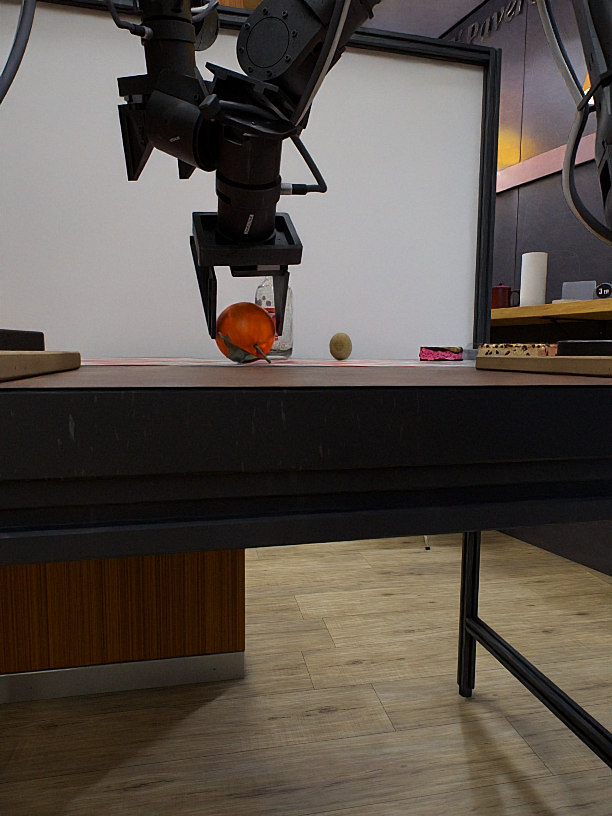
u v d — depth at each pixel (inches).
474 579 54.42
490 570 88.37
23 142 42.88
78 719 51.66
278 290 22.88
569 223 91.02
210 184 46.45
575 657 63.10
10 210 43.14
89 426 7.60
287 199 48.08
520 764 46.51
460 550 97.28
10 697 53.98
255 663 61.26
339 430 8.46
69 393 7.50
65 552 8.07
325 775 45.09
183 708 53.41
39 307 44.31
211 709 53.30
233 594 57.53
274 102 18.58
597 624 70.92
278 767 45.92
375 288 50.76
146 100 24.15
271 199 19.83
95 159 44.19
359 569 88.27
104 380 9.37
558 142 92.41
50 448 7.51
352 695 55.69
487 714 52.95
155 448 7.84
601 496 10.27
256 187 19.43
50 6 42.39
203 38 26.26
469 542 53.79
